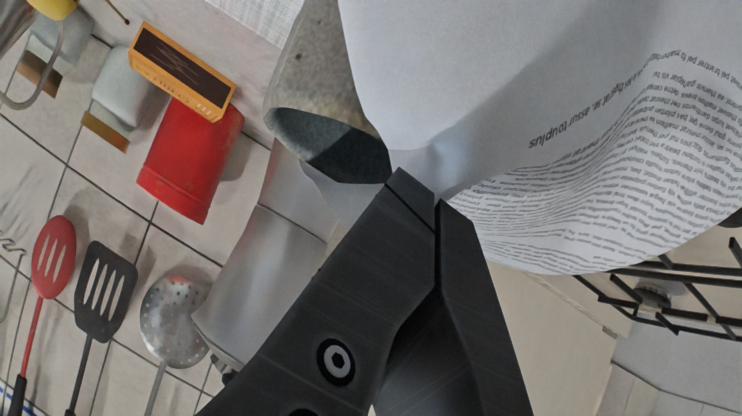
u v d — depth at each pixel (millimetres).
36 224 529
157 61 406
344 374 56
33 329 489
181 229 610
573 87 89
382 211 79
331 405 53
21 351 509
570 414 761
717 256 434
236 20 296
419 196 88
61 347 536
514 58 83
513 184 116
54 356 531
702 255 456
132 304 580
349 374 56
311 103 120
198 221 525
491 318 81
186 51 420
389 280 71
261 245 424
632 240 181
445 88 85
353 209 118
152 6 352
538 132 87
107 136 498
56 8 286
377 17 88
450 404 73
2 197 506
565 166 109
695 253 463
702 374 885
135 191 587
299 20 136
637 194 164
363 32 90
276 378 50
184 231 611
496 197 125
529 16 82
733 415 747
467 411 69
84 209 558
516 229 166
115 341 570
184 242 612
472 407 69
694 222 164
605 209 171
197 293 615
